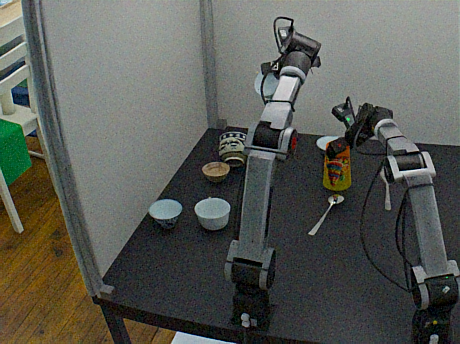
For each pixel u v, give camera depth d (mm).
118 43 1372
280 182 1746
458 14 1830
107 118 1332
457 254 1452
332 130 2012
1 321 1818
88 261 1173
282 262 1409
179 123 1780
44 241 2369
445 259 1172
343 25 1886
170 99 1704
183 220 1541
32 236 2385
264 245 1194
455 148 1959
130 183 1456
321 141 1894
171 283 1301
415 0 1832
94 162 1271
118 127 1388
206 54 1950
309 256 1436
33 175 2862
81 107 1212
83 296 2082
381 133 1427
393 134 1405
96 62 1271
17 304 1941
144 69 1523
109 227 1336
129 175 1451
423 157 1312
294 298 1289
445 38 1860
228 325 1190
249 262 1185
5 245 2281
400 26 1865
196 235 1485
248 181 1201
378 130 1451
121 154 1406
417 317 1240
